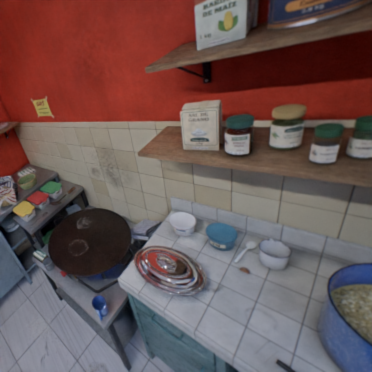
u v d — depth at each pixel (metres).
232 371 1.020
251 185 0.909
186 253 1.034
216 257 0.970
